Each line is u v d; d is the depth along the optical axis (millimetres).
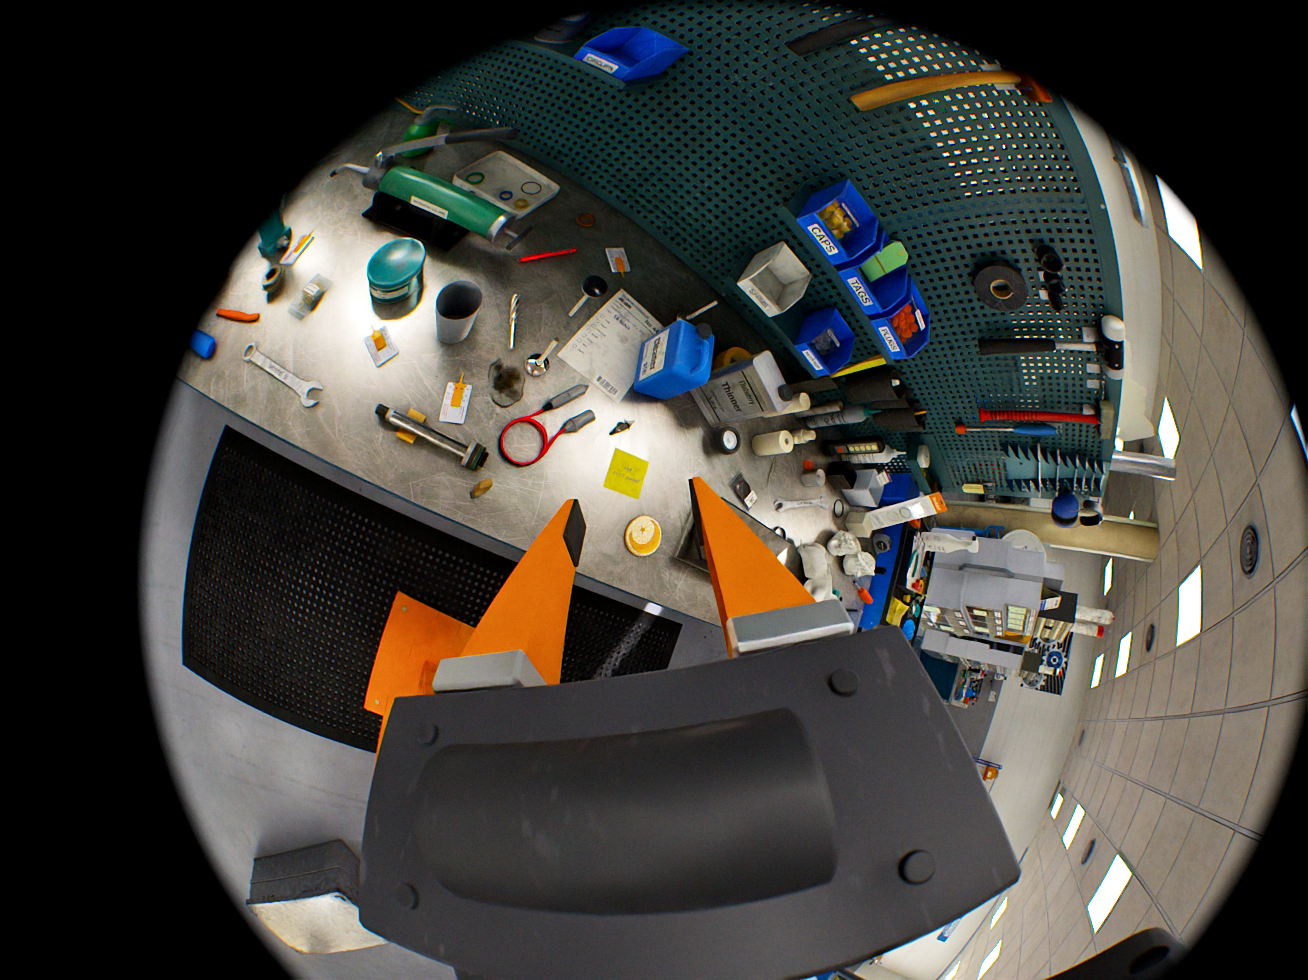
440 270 314
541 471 535
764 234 503
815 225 354
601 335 550
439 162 179
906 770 57
